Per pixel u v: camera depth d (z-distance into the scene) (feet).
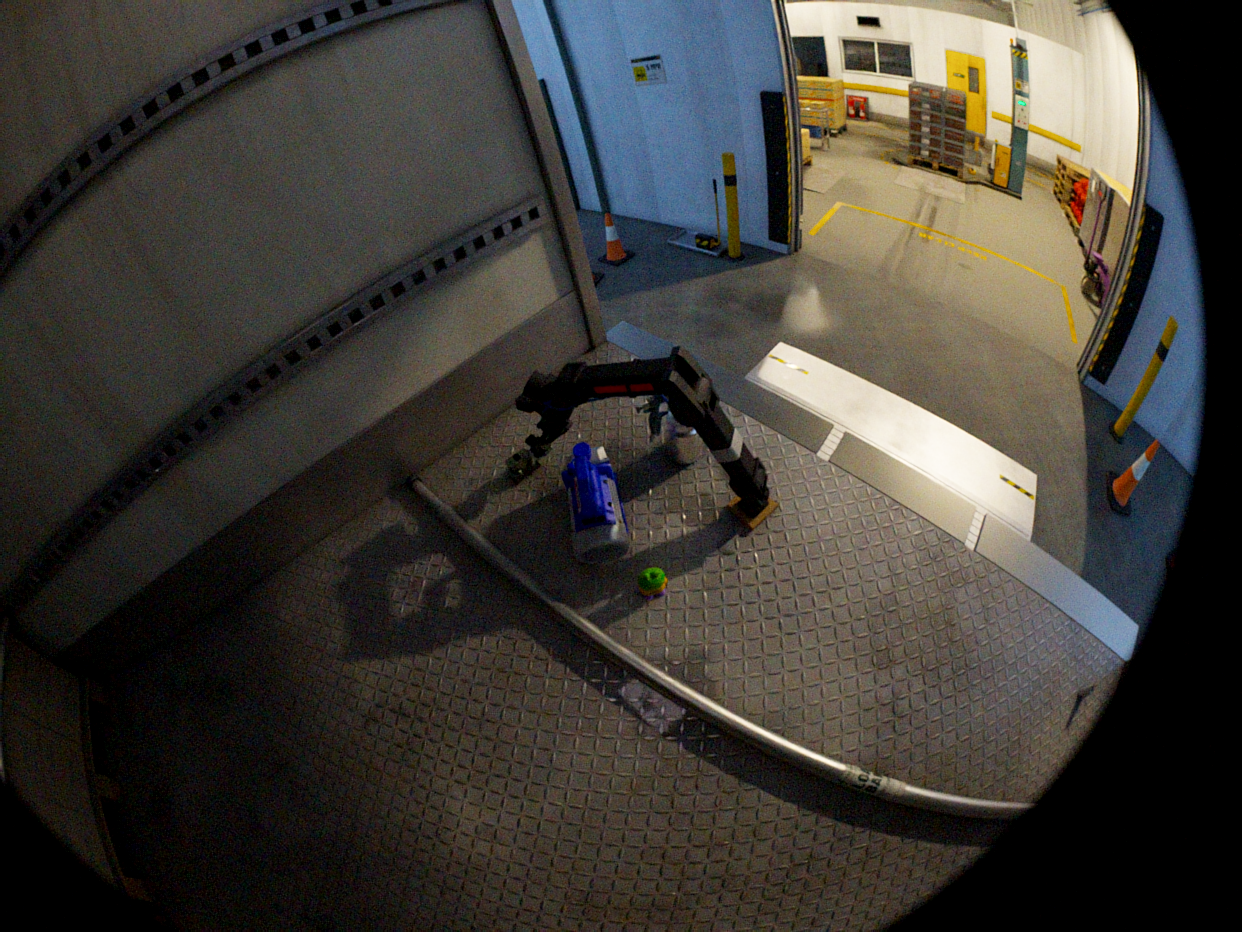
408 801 1.509
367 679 2.336
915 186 11.491
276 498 3.110
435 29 2.385
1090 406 2.614
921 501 2.004
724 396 3.529
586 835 1.193
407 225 2.969
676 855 0.931
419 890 0.883
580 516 2.484
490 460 3.820
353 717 2.077
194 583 2.795
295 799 1.444
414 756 1.802
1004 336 5.238
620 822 1.225
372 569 3.165
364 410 3.365
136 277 1.893
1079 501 1.975
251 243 2.343
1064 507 2.217
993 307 5.921
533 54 13.647
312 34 1.888
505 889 0.905
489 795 1.523
